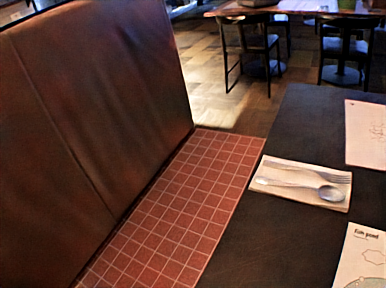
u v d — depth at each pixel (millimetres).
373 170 446
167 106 991
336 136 553
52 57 531
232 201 851
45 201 574
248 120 1946
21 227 514
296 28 3722
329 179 456
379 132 523
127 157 837
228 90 2400
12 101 463
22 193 513
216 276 369
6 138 462
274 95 2162
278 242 391
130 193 885
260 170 521
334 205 407
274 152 561
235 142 1090
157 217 862
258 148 1027
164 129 1000
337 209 404
